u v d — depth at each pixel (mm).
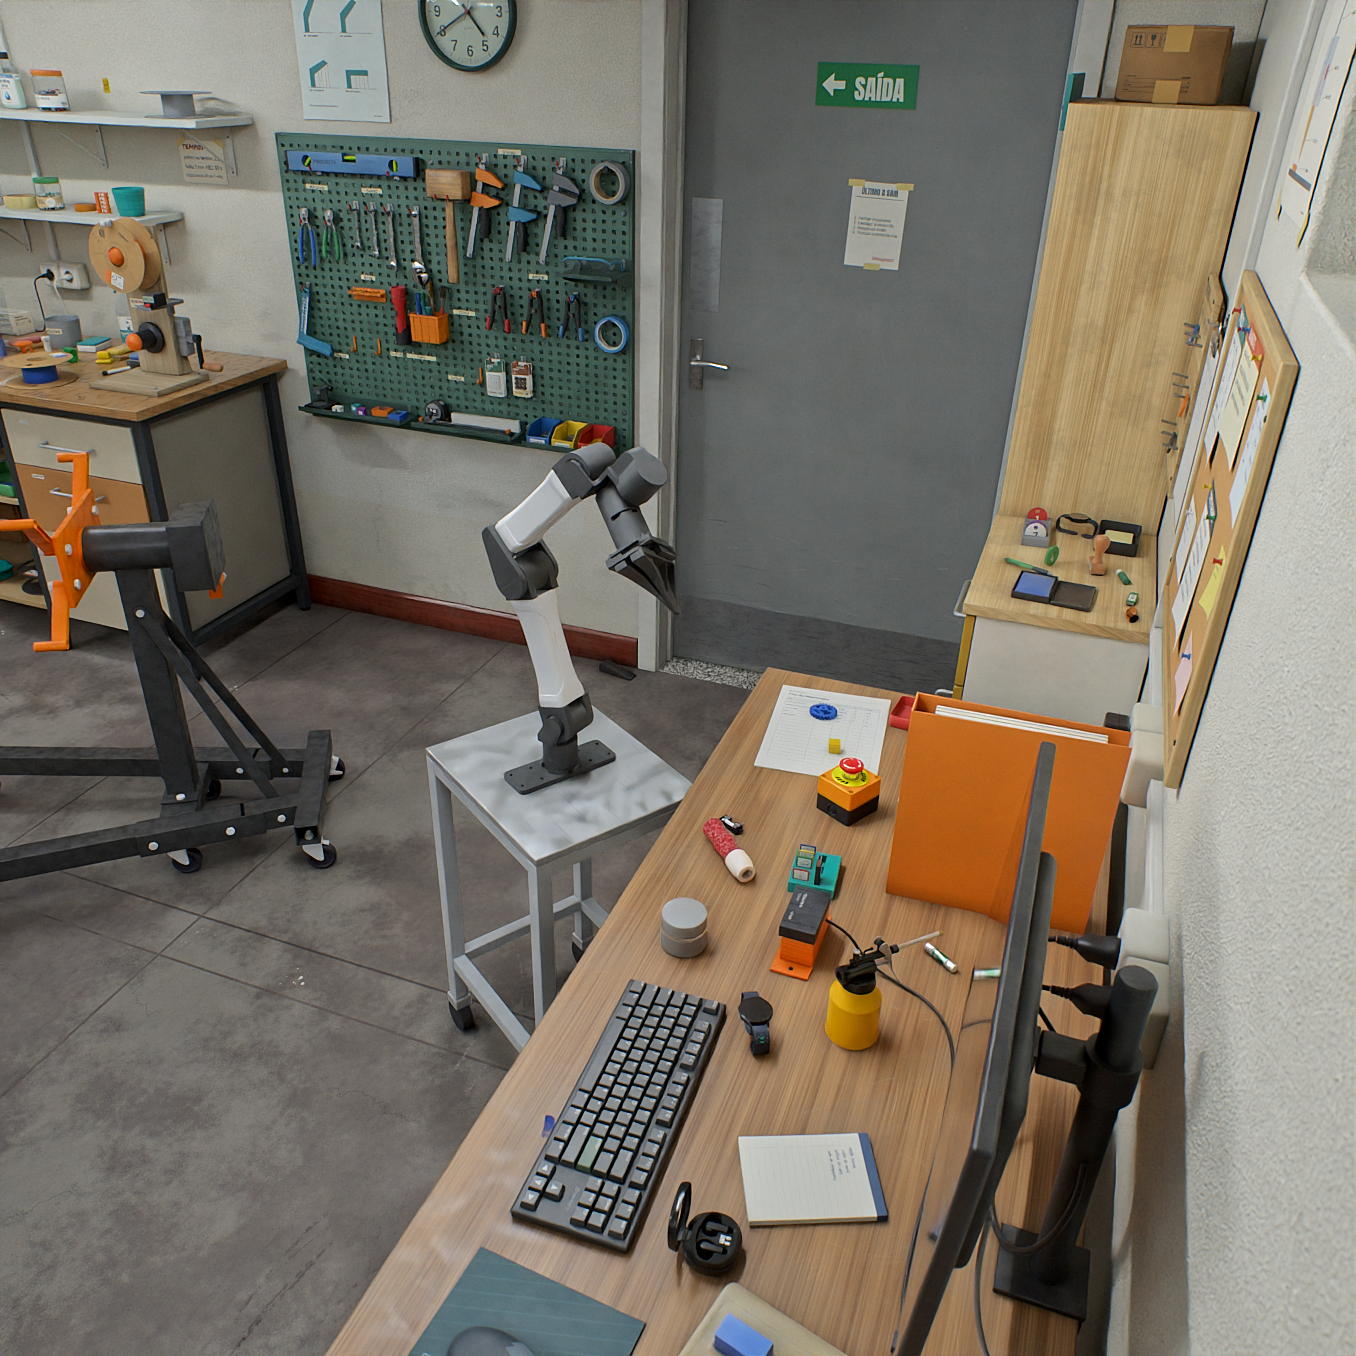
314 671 3725
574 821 1871
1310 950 699
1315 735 795
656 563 1659
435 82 3141
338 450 3837
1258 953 830
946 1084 1359
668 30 2866
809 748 2004
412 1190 2050
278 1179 2062
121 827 2728
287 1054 2319
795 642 3662
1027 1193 1230
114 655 3791
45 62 3557
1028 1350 1078
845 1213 1196
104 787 3126
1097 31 2531
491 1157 1257
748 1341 1040
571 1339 1077
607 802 1920
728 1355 1049
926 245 2980
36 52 3552
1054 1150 1280
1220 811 1095
